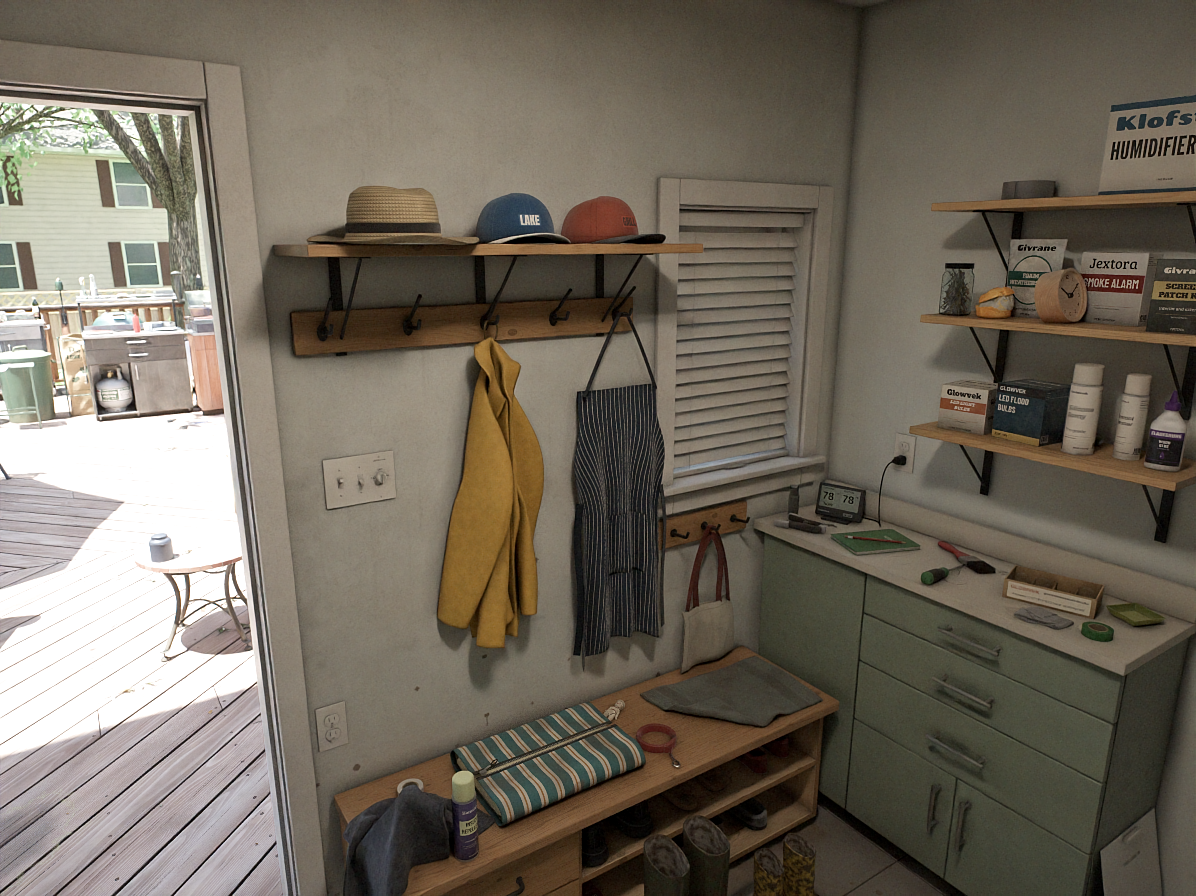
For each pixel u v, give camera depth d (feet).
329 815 6.500
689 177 7.156
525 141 6.220
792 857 6.799
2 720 10.096
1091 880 6.167
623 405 7.130
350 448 5.961
